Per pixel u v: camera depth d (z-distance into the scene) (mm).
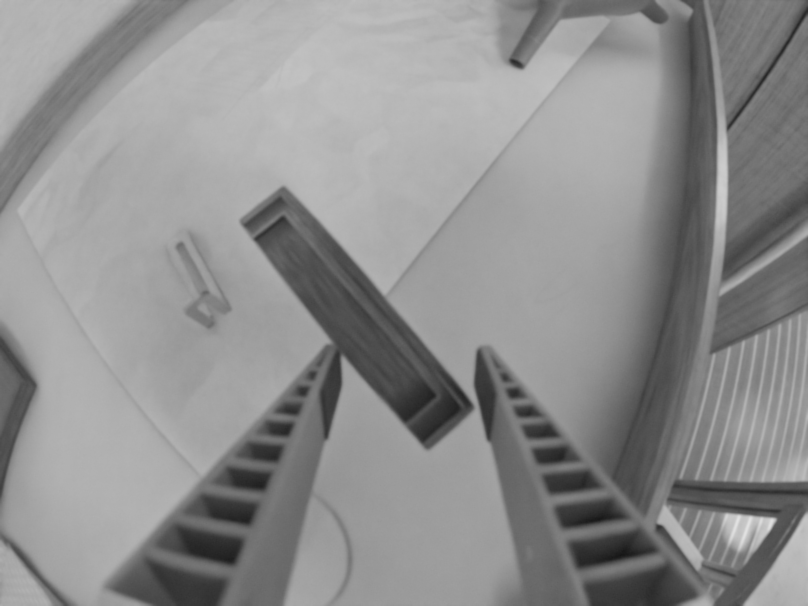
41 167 240
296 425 87
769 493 376
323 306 124
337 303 124
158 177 218
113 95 259
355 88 231
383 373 123
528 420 89
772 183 400
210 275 190
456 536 151
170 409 171
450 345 178
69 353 184
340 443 166
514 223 196
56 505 155
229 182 212
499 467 95
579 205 198
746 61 295
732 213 495
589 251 189
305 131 221
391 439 166
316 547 151
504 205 199
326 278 126
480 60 236
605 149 210
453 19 254
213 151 221
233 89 238
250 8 279
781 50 251
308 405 95
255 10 276
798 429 879
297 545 75
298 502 79
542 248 191
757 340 991
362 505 157
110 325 187
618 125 217
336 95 230
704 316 140
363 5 267
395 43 245
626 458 151
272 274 191
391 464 162
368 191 204
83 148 238
